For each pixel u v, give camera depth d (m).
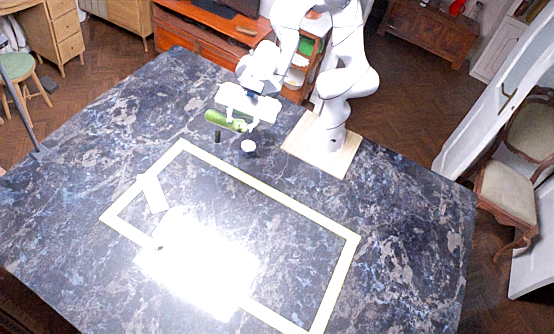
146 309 0.992
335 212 1.331
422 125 3.061
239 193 1.305
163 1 2.461
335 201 1.364
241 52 2.497
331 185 1.412
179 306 1.016
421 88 3.437
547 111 1.947
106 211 1.161
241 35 2.352
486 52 3.578
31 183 1.165
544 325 2.025
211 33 2.581
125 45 3.016
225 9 2.508
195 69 1.724
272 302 1.073
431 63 3.802
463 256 1.308
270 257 1.165
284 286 1.112
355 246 1.252
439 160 2.600
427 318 1.125
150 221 1.169
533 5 3.313
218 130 1.390
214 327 0.997
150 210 1.195
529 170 2.394
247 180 1.350
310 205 1.330
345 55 1.237
